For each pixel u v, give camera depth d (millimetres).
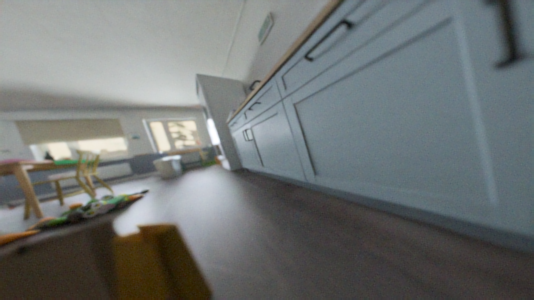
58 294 211
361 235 346
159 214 729
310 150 549
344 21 292
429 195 285
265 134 835
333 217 439
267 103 700
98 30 1413
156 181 2093
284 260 313
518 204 204
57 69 1815
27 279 201
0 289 190
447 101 234
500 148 202
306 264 294
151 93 2855
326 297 229
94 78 2109
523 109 181
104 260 257
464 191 248
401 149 306
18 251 232
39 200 2324
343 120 397
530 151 185
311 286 249
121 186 2245
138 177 3353
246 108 942
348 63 336
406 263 260
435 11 214
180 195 1036
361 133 367
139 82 2410
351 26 307
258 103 753
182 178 1919
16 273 198
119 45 1626
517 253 244
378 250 297
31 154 2551
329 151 473
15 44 1406
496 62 186
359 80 333
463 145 234
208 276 307
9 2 1083
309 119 505
